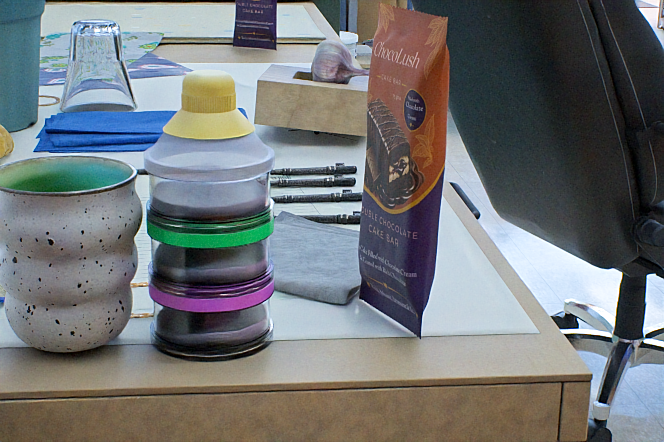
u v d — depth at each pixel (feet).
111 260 2.195
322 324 2.427
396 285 2.385
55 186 2.371
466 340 2.363
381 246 2.406
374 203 2.412
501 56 7.022
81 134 3.933
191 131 2.155
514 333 2.399
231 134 2.163
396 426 2.211
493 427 2.234
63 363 2.223
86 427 2.142
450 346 2.333
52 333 2.197
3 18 3.849
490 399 2.215
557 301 10.376
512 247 11.798
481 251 2.897
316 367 2.226
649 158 6.938
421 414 2.209
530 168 7.470
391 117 2.317
